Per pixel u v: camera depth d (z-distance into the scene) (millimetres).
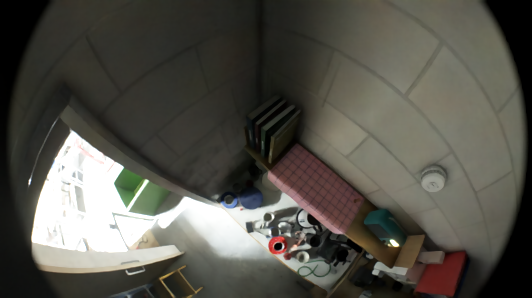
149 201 1596
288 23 387
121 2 103
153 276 1130
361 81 363
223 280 1418
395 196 503
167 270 1360
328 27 315
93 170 1935
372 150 487
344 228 608
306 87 542
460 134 165
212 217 1870
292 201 1192
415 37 162
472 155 136
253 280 1452
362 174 609
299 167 770
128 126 319
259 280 1455
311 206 671
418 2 94
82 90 142
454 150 197
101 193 1737
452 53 100
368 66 315
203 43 359
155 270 1054
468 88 99
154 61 280
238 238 1751
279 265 1577
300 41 414
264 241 1023
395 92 297
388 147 419
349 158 616
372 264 859
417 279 324
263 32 480
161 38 252
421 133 287
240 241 1732
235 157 1074
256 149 780
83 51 98
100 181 1854
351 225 617
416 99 254
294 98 633
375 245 548
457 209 210
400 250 503
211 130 673
